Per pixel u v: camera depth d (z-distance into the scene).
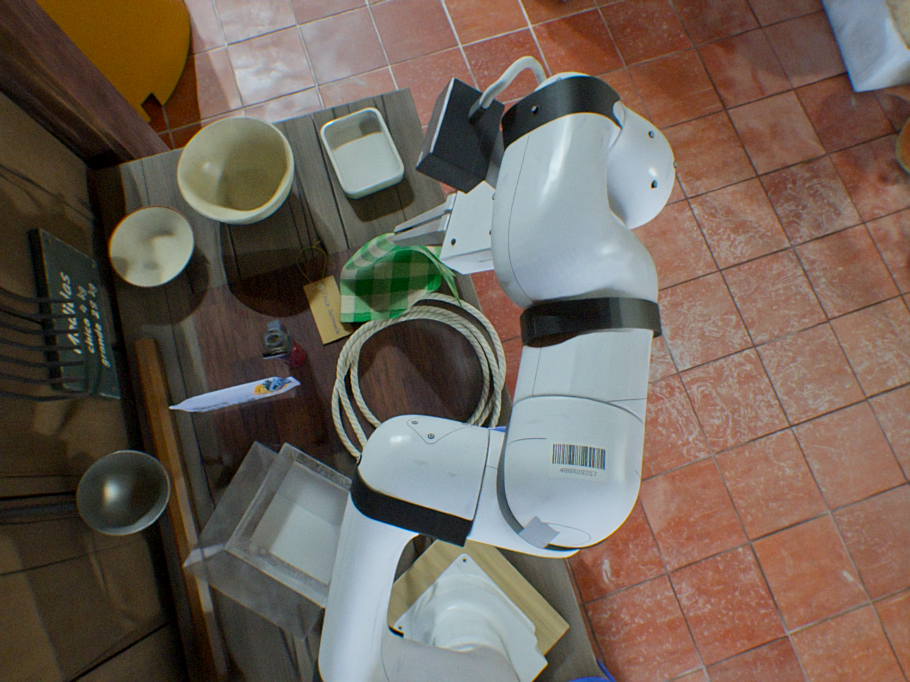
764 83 1.826
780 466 1.570
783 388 1.616
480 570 0.698
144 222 0.795
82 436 0.641
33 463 0.549
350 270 0.769
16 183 0.654
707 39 1.859
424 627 0.619
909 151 1.688
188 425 0.751
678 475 1.563
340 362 0.751
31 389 0.578
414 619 0.653
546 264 0.314
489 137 0.407
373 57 1.835
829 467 1.570
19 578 0.491
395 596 0.695
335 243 0.807
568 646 0.698
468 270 0.525
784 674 1.458
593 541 0.317
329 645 0.408
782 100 1.814
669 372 1.624
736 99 1.813
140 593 0.664
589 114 0.338
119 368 0.769
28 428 0.557
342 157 0.830
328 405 0.757
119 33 1.513
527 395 0.323
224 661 0.672
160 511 0.606
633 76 1.828
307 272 0.796
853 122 1.799
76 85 0.759
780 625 1.483
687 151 1.772
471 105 0.404
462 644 0.507
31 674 0.473
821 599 1.497
